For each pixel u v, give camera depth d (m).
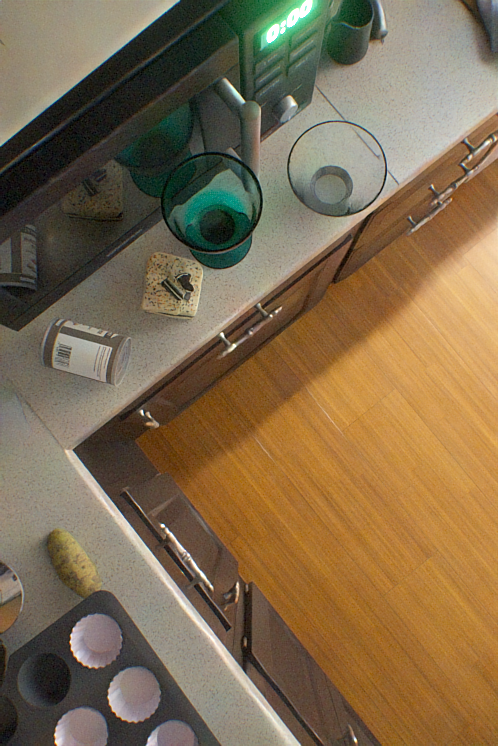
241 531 1.801
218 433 1.824
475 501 1.806
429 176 1.213
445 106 0.953
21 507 0.904
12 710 0.880
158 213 0.890
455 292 1.857
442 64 0.958
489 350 1.842
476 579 1.788
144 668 0.872
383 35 0.948
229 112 0.776
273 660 1.252
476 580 1.788
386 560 1.793
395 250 1.868
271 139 0.949
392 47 0.961
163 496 1.397
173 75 0.646
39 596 0.894
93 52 0.646
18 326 0.891
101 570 0.897
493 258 1.865
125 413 1.143
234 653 1.090
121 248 0.906
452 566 1.791
